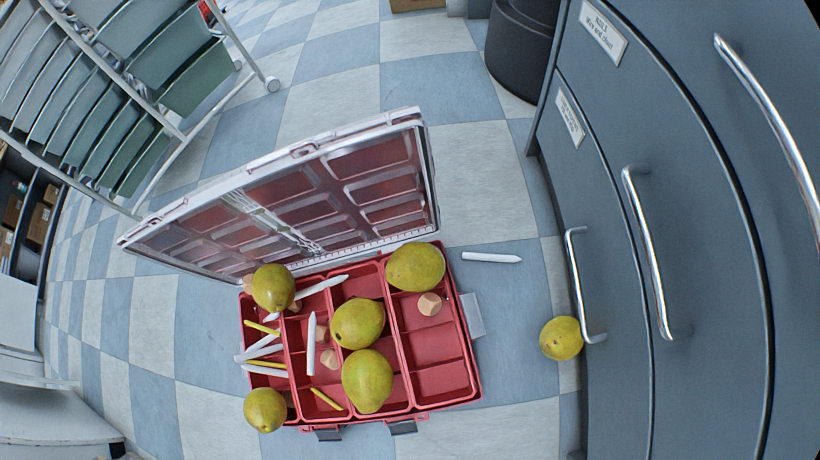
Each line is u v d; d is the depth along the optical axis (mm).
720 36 51
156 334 586
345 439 439
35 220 947
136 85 926
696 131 119
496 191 550
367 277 524
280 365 476
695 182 132
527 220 519
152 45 408
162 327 589
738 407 67
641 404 193
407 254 393
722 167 101
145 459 453
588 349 340
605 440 248
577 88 286
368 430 440
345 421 408
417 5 829
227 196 269
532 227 513
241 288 579
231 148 747
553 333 372
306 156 229
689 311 145
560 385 409
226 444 459
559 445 368
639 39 145
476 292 494
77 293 760
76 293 763
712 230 119
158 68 471
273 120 747
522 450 380
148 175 836
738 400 70
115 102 418
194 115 888
